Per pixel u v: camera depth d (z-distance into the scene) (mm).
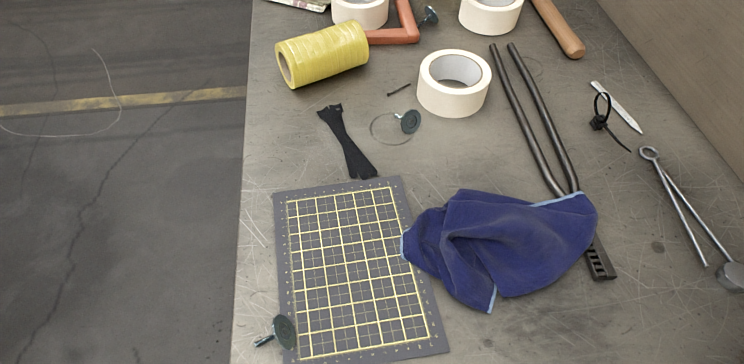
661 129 621
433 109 640
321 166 590
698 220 525
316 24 790
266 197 560
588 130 622
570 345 443
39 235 1548
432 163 590
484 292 467
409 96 671
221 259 1480
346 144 602
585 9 806
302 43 635
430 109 644
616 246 510
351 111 653
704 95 606
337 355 438
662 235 518
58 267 1471
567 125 629
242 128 1851
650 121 631
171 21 2340
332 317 461
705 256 501
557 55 726
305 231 525
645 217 533
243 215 544
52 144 1812
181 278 1440
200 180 1686
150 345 1310
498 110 650
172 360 1283
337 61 656
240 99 1960
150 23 2331
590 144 606
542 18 776
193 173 1707
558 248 486
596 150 600
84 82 2047
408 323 456
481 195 538
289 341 433
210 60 2133
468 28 769
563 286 481
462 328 455
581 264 497
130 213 1598
